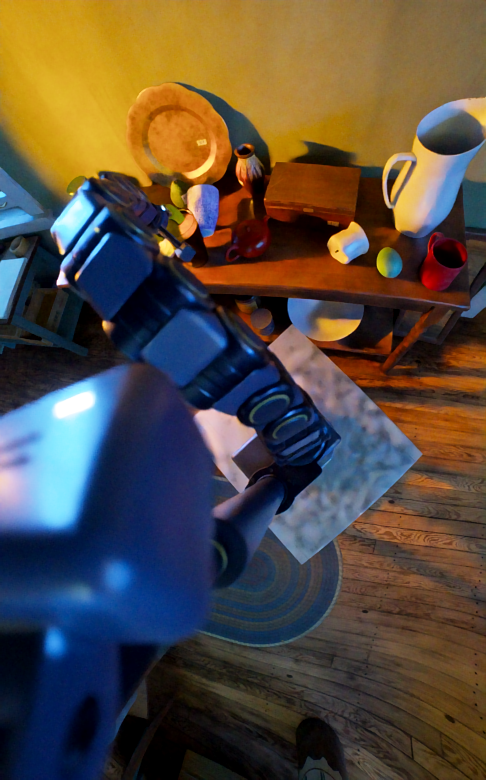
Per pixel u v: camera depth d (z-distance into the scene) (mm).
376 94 533
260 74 538
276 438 314
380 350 1173
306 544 683
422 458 1242
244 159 666
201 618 62
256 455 571
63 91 628
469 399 1224
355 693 1109
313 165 668
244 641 1277
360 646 1145
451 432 1224
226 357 206
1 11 543
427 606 1107
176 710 1285
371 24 456
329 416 725
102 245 180
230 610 1326
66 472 57
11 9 536
